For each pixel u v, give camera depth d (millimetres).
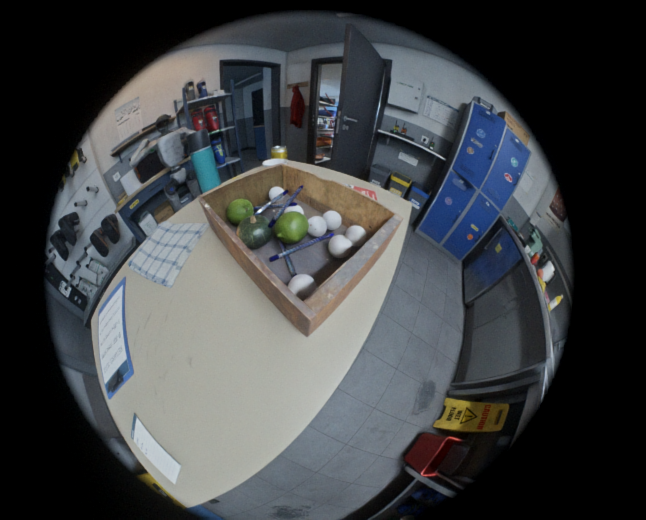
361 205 269
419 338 882
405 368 771
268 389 164
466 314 967
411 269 1229
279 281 143
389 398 667
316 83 966
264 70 829
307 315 126
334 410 647
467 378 505
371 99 757
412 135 999
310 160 2175
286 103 1410
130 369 116
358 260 161
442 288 1129
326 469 385
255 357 188
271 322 218
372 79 508
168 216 1105
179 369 156
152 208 1053
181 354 171
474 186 678
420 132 901
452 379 657
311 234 297
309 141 1867
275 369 181
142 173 544
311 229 286
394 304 1035
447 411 468
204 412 127
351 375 769
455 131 572
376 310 235
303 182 335
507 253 504
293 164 603
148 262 257
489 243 835
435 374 713
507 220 583
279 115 1549
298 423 139
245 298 237
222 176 1678
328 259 280
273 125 1735
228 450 95
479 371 433
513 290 388
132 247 811
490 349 437
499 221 661
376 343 879
